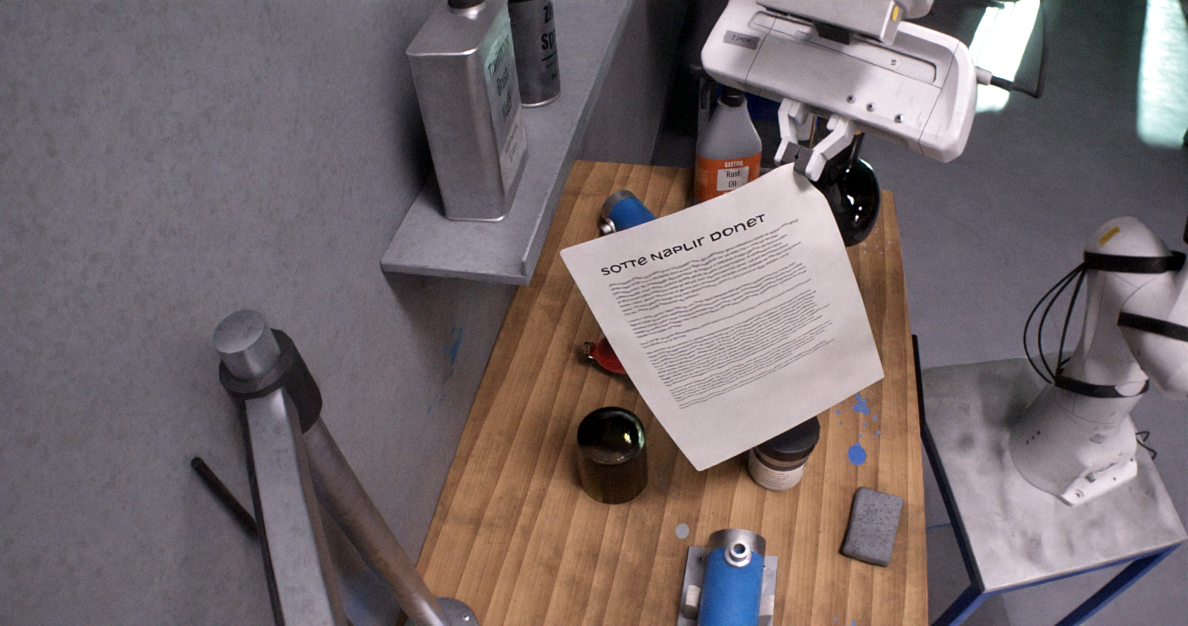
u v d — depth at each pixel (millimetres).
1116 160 2704
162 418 387
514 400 952
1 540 270
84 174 307
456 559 810
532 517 841
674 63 3060
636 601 768
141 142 343
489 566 803
